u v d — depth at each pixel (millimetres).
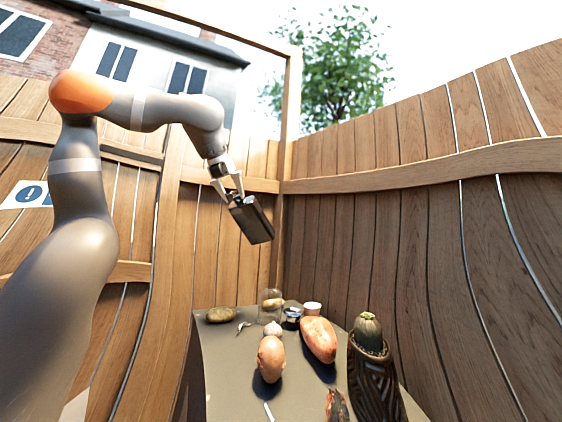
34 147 695
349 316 651
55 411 372
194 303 856
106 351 648
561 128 371
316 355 455
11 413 327
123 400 635
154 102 604
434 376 442
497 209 417
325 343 451
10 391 323
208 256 982
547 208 363
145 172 917
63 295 344
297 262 1001
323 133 1117
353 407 387
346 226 834
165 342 756
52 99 435
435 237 524
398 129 772
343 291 719
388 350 419
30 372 332
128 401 639
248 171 1234
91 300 377
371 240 714
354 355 408
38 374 338
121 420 629
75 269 359
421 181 590
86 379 623
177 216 978
